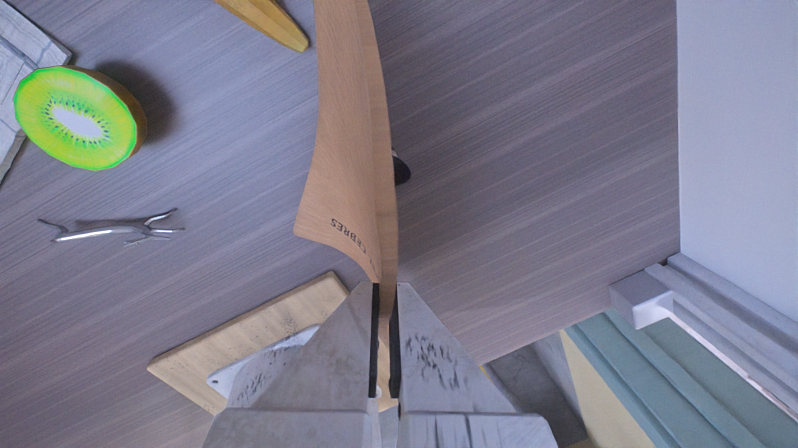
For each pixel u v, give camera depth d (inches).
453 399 2.64
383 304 3.09
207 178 9.36
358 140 5.22
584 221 11.98
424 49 8.56
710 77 8.95
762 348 9.82
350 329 3.22
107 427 13.61
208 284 11.02
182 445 14.84
